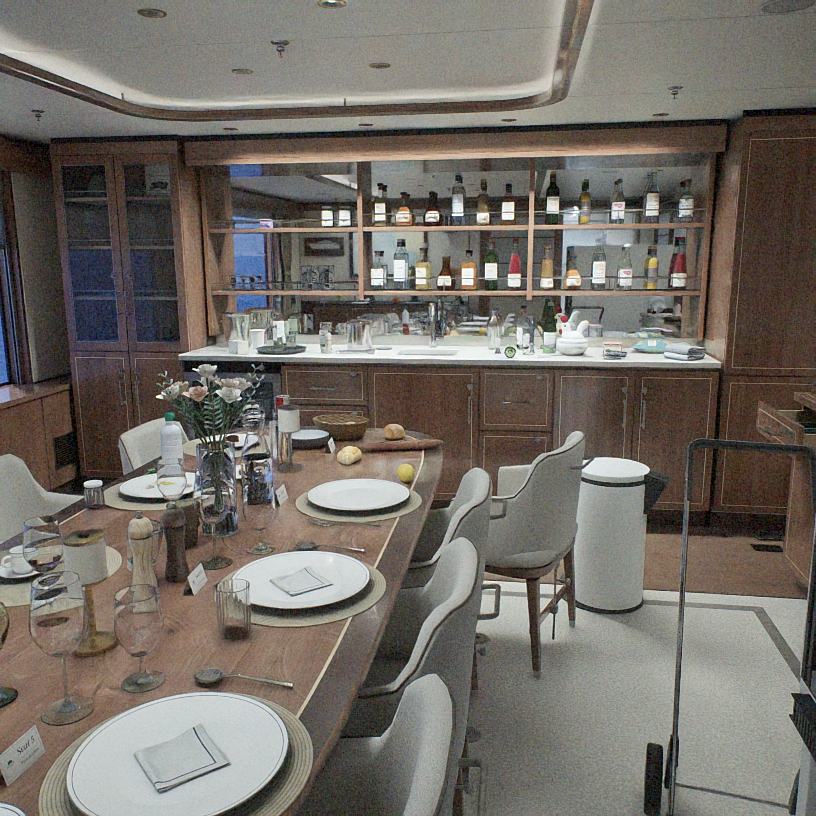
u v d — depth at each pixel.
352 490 2.403
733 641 3.000
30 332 4.753
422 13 2.207
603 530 3.173
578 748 2.360
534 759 2.310
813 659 1.319
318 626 1.551
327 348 4.444
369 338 4.590
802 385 3.963
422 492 2.413
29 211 4.718
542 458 2.608
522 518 2.643
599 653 2.914
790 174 3.779
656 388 4.077
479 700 2.613
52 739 1.198
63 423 4.760
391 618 1.934
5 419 4.227
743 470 4.092
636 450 4.157
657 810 2.010
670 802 1.858
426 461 2.772
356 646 1.471
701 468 4.123
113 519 2.187
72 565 1.412
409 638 1.934
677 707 1.895
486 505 2.139
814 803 1.358
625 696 2.633
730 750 2.349
